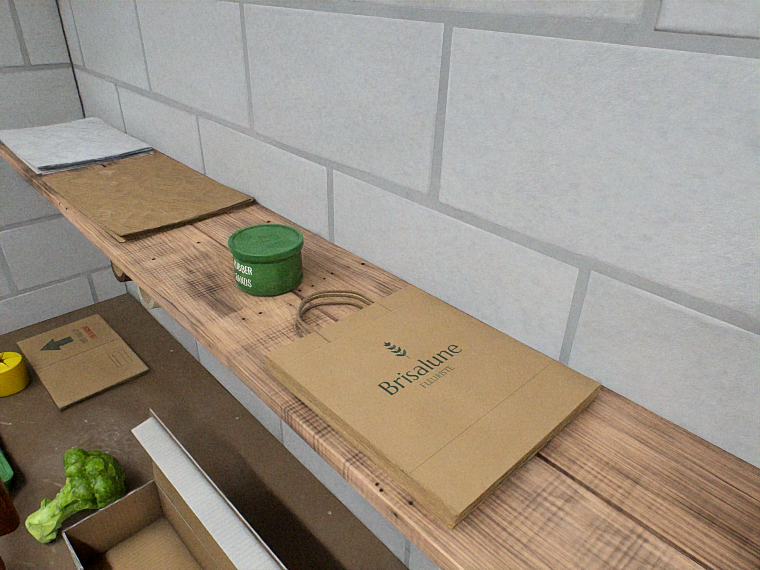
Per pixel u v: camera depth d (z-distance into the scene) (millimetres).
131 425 1282
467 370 542
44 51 1406
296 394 526
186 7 920
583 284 536
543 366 549
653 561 387
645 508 425
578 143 491
